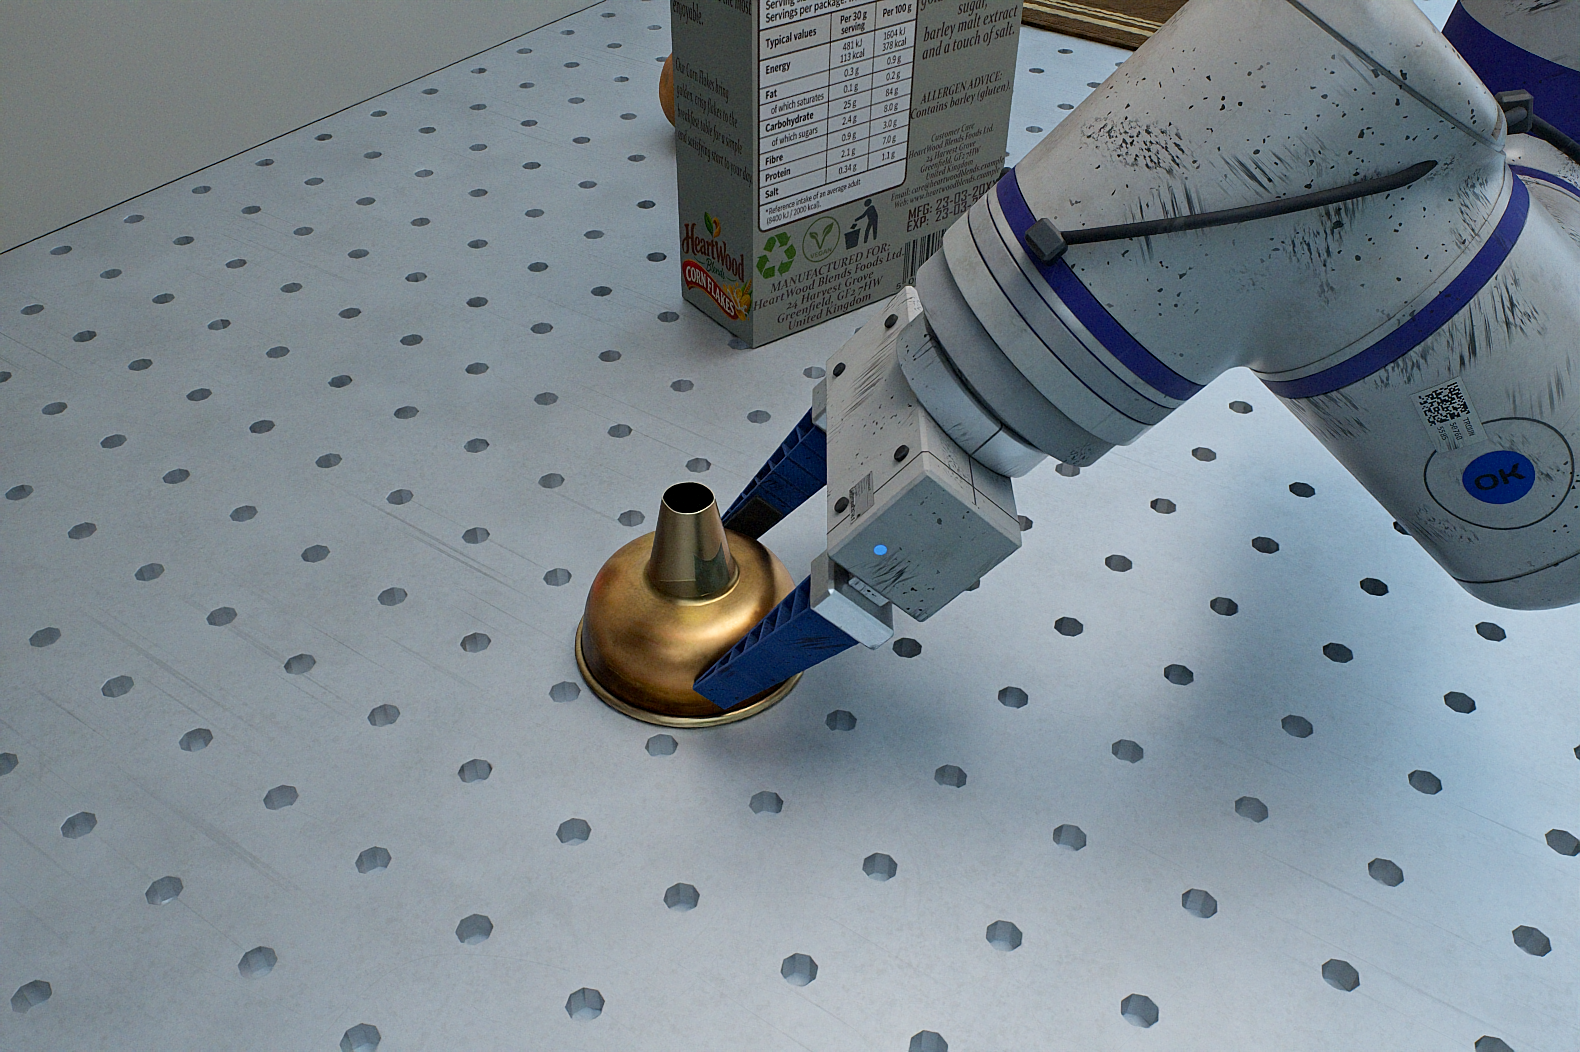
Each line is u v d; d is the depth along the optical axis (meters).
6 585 0.614
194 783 0.528
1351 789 0.532
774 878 0.497
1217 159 0.412
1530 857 0.507
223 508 0.658
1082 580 0.624
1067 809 0.523
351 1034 0.452
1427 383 0.431
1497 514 0.451
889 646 0.590
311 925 0.480
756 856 0.505
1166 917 0.486
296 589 0.614
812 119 0.711
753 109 0.684
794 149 0.714
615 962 0.470
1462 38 0.516
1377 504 0.669
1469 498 0.451
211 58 0.916
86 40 0.842
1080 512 0.662
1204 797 0.528
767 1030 0.451
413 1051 0.444
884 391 0.515
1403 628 0.601
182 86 0.906
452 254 0.852
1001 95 0.787
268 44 0.948
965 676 0.576
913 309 0.541
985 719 0.558
